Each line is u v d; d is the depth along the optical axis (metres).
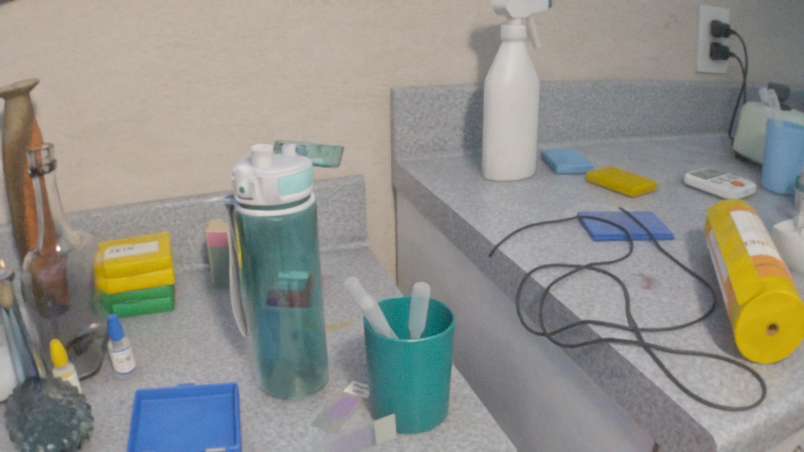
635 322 0.450
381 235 0.934
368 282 0.797
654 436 0.391
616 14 0.930
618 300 0.496
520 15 0.729
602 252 0.585
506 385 0.626
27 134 0.599
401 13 0.823
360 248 0.896
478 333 0.680
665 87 0.985
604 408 0.456
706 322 0.457
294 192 0.501
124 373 0.583
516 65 0.740
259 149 0.493
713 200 0.726
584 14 0.912
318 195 0.856
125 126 0.753
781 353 0.388
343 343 0.664
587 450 0.485
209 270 0.829
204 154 0.804
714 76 1.041
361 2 0.800
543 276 0.539
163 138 0.777
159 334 0.671
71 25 0.677
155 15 0.715
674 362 0.409
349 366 0.623
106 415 0.528
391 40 0.833
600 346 0.448
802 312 0.373
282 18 0.774
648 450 0.404
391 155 0.890
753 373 0.385
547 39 0.908
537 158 0.889
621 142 0.984
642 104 0.980
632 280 0.529
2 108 0.676
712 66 1.026
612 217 0.652
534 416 0.573
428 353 0.493
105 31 0.698
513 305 0.590
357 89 0.843
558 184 0.778
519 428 0.607
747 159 0.906
